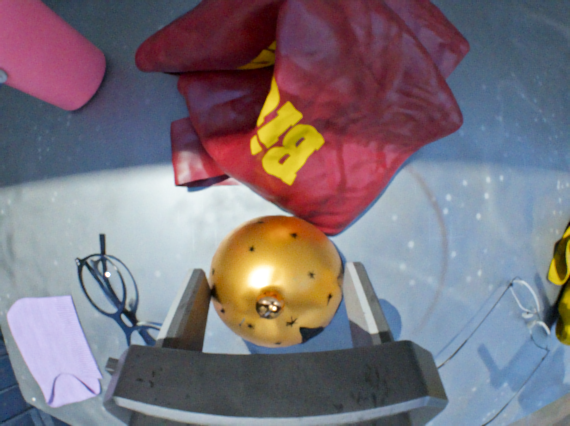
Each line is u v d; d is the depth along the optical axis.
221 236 0.203
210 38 0.119
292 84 0.105
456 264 0.195
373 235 0.199
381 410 0.055
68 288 0.209
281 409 0.058
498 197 0.194
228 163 0.149
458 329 0.194
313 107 0.118
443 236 0.196
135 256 0.206
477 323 0.193
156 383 0.063
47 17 0.113
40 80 0.139
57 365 0.204
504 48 0.194
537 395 0.185
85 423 0.208
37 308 0.209
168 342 0.090
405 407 0.054
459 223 0.196
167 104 0.207
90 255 0.192
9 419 0.366
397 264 0.198
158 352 0.073
